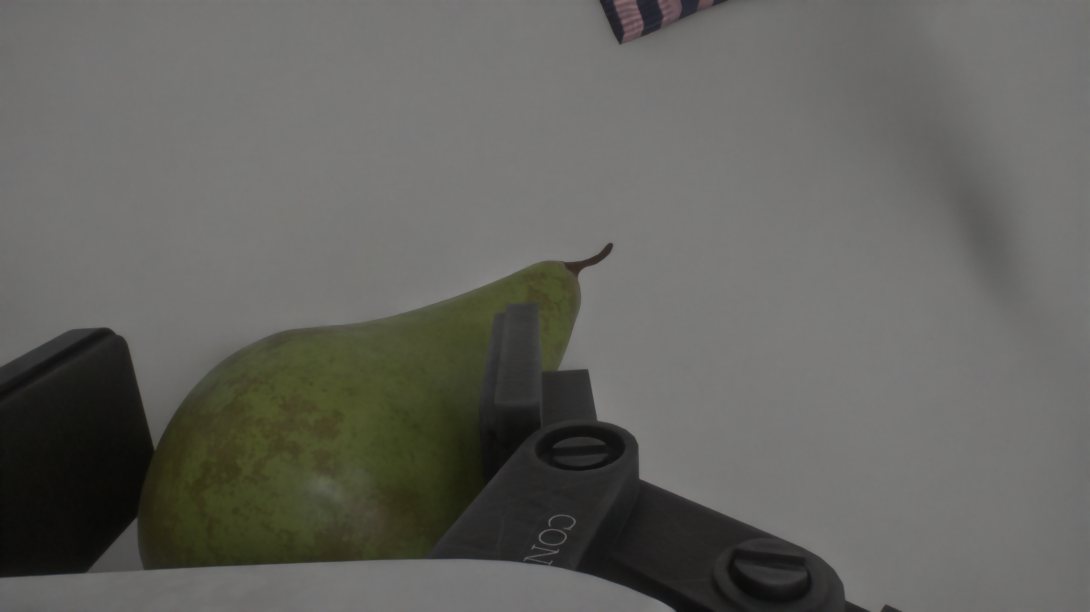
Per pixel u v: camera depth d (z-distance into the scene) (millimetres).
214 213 181
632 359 245
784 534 286
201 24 177
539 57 223
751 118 266
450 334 129
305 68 189
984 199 340
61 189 165
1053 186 368
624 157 240
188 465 99
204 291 180
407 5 202
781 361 280
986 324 346
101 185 169
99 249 169
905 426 319
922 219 318
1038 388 371
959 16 323
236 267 184
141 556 105
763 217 272
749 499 275
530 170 223
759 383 275
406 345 122
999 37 339
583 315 235
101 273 170
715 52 256
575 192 231
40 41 162
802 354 285
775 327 277
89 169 167
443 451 107
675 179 250
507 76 218
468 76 212
